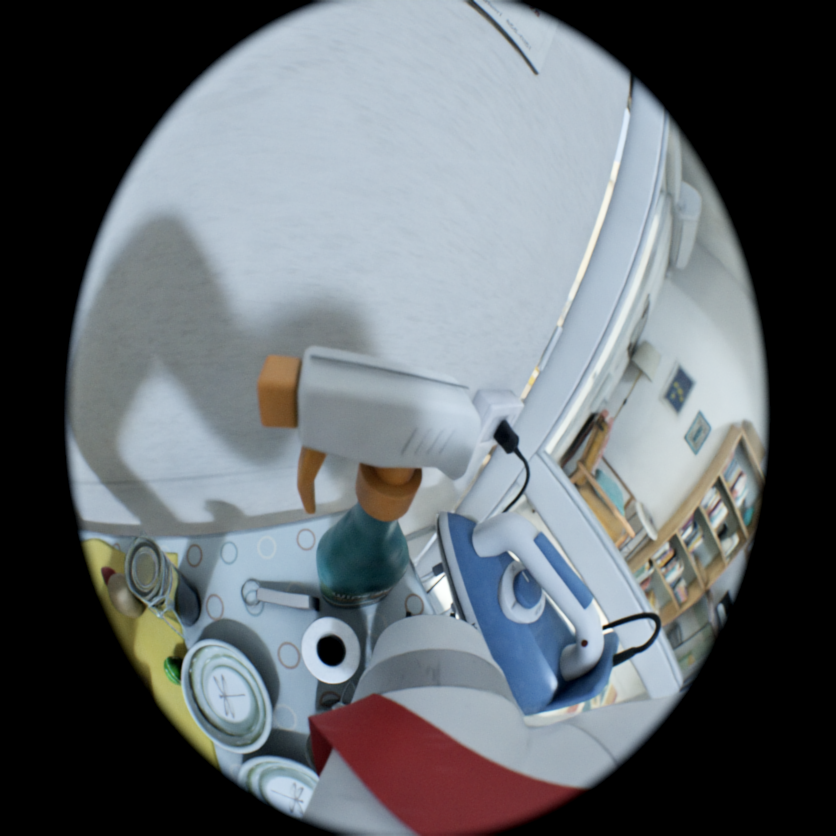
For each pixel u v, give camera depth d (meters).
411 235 0.158
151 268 0.056
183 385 0.115
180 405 0.120
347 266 0.149
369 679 0.059
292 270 0.129
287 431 0.205
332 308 0.163
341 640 0.122
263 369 0.058
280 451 0.213
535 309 0.294
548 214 0.197
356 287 0.163
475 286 0.220
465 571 0.236
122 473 0.085
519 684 0.138
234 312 0.119
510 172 0.149
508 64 0.066
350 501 0.337
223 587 0.138
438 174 0.132
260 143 0.064
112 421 0.064
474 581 0.221
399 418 0.074
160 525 0.146
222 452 0.170
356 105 0.076
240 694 0.074
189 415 0.130
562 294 0.307
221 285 0.103
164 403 0.107
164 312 0.079
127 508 0.097
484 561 0.224
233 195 0.075
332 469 0.272
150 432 0.104
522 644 0.157
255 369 0.153
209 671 0.070
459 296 0.218
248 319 0.129
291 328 0.153
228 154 0.055
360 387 0.066
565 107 0.099
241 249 0.099
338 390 0.062
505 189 0.160
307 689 0.114
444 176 0.135
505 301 0.254
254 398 0.165
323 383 0.060
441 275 0.194
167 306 0.079
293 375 0.061
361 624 0.181
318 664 0.097
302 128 0.072
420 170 0.125
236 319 0.123
